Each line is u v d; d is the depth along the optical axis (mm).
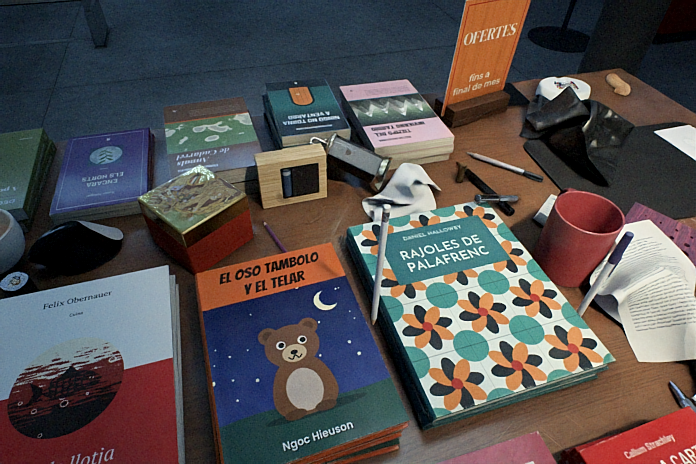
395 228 610
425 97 949
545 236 581
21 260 606
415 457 438
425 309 517
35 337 476
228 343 472
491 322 506
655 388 495
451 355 475
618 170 772
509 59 859
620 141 828
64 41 3227
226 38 3334
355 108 808
